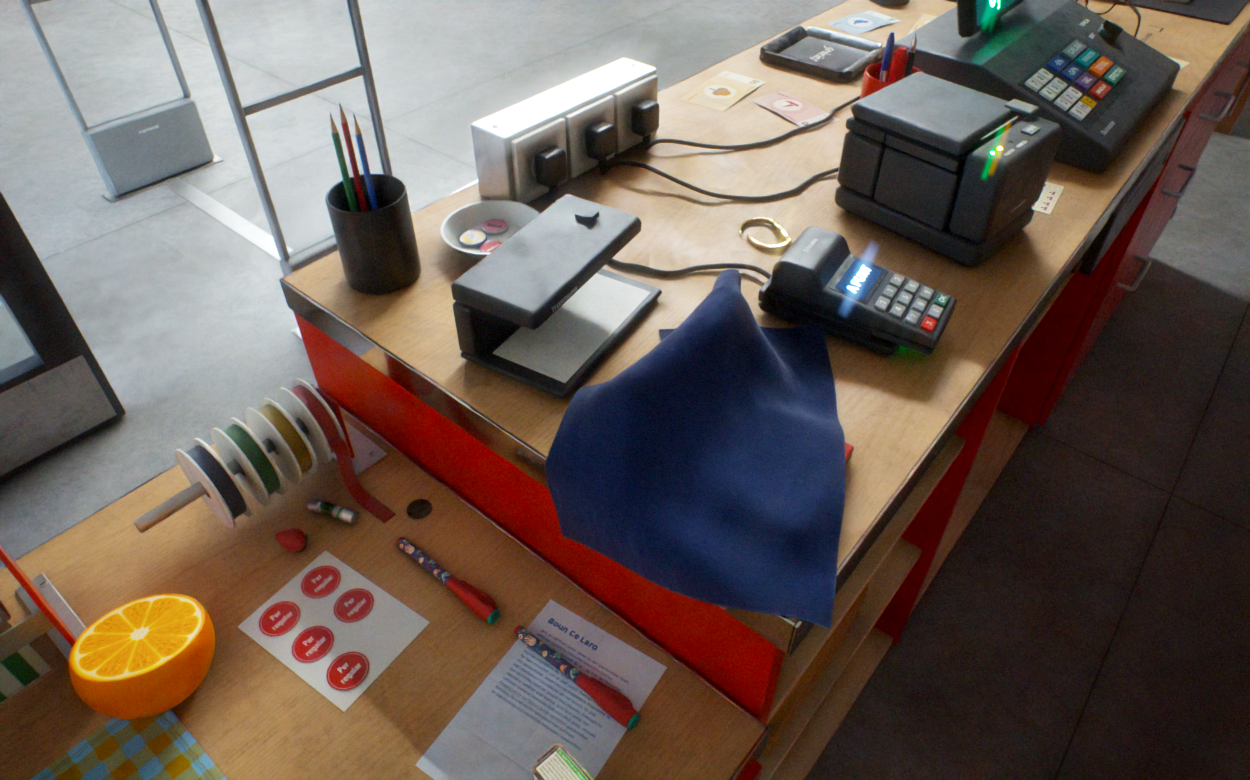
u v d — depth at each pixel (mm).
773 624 590
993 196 843
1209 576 1673
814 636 887
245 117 1814
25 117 3200
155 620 662
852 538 631
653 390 666
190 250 2515
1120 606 1616
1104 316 1915
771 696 676
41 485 1806
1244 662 1530
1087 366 2169
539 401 740
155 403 2006
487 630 732
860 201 967
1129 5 1521
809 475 656
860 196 968
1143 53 1287
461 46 3843
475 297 712
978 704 1460
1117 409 2045
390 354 787
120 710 618
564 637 728
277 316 2274
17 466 1812
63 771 634
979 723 1434
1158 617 1599
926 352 769
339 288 865
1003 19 1262
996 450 1785
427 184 2845
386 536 807
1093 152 1076
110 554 786
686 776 639
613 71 1080
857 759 1384
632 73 1076
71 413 1855
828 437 688
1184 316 2344
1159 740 1416
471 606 736
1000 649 1542
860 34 1478
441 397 760
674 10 4282
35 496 1782
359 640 721
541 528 769
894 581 1233
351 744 653
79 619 731
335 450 814
